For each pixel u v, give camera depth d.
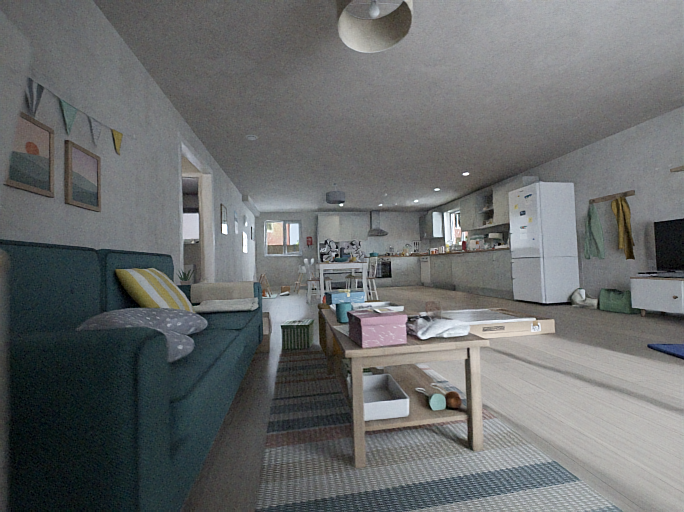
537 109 3.219
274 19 1.934
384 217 9.303
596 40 2.218
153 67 2.353
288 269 8.798
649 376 1.728
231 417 1.413
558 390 1.585
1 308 0.194
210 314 1.808
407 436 1.203
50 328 1.010
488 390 1.613
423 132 3.699
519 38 2.172
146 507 0.523
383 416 1.103
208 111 3.039
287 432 1.261
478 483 0.938
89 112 1.699
